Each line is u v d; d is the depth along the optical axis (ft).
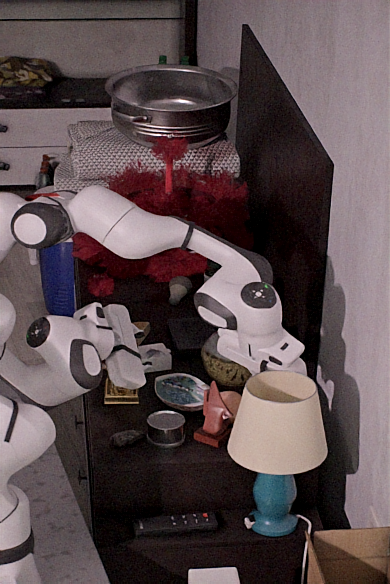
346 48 8.948
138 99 13.143
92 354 8.573
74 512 8.730
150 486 8.981
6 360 8.526
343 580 8.045
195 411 9.449
